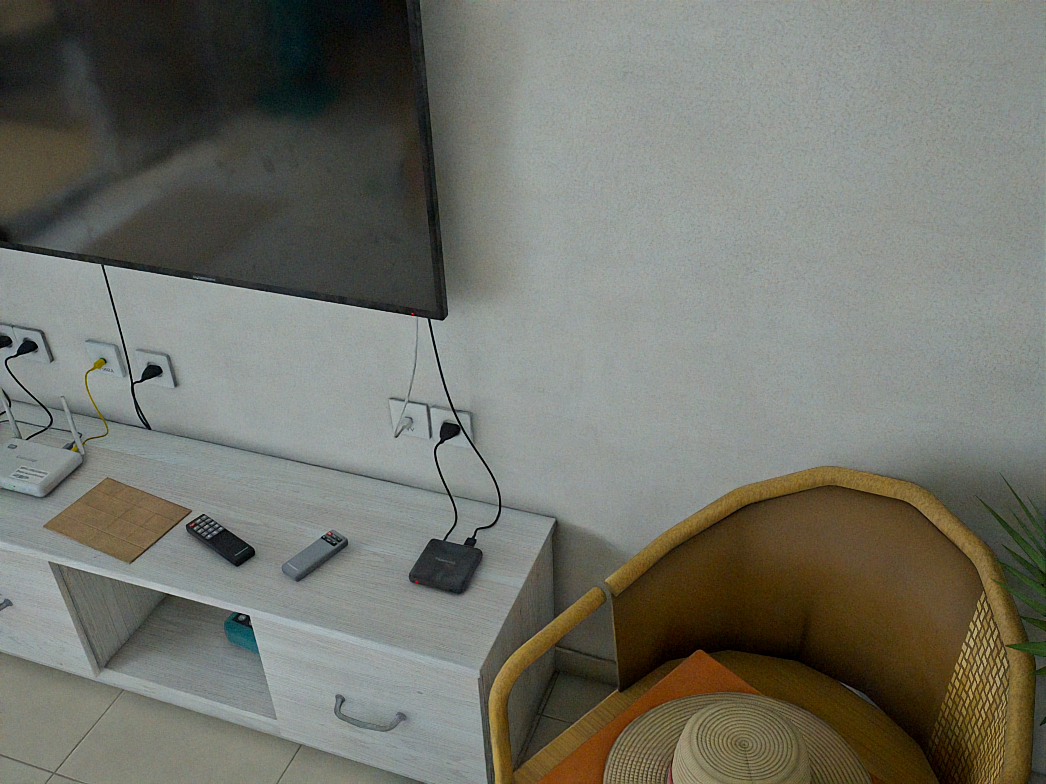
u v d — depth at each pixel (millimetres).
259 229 1812
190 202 1833
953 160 1424
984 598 1485
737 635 1864
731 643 1878
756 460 1818
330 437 2166
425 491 2143
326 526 2066
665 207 1612
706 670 1763
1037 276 1472
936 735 1652
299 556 1970
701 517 1711
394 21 1508
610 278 1717
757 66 1446
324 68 1591
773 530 1725
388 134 1616
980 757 1519
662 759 1612
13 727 2247
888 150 1447
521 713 2103
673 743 1635
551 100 1580
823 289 1595
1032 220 1432
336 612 1877
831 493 1652
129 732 2224
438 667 1813
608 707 1793
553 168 1642
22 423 2391
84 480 2213
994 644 1469
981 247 1476
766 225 1570
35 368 2381
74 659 2253
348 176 1685
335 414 2123
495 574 1940
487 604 1879
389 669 1867
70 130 1838
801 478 1651
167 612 2398
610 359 1807
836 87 1424
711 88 1485
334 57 1574
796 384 1705
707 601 1816
